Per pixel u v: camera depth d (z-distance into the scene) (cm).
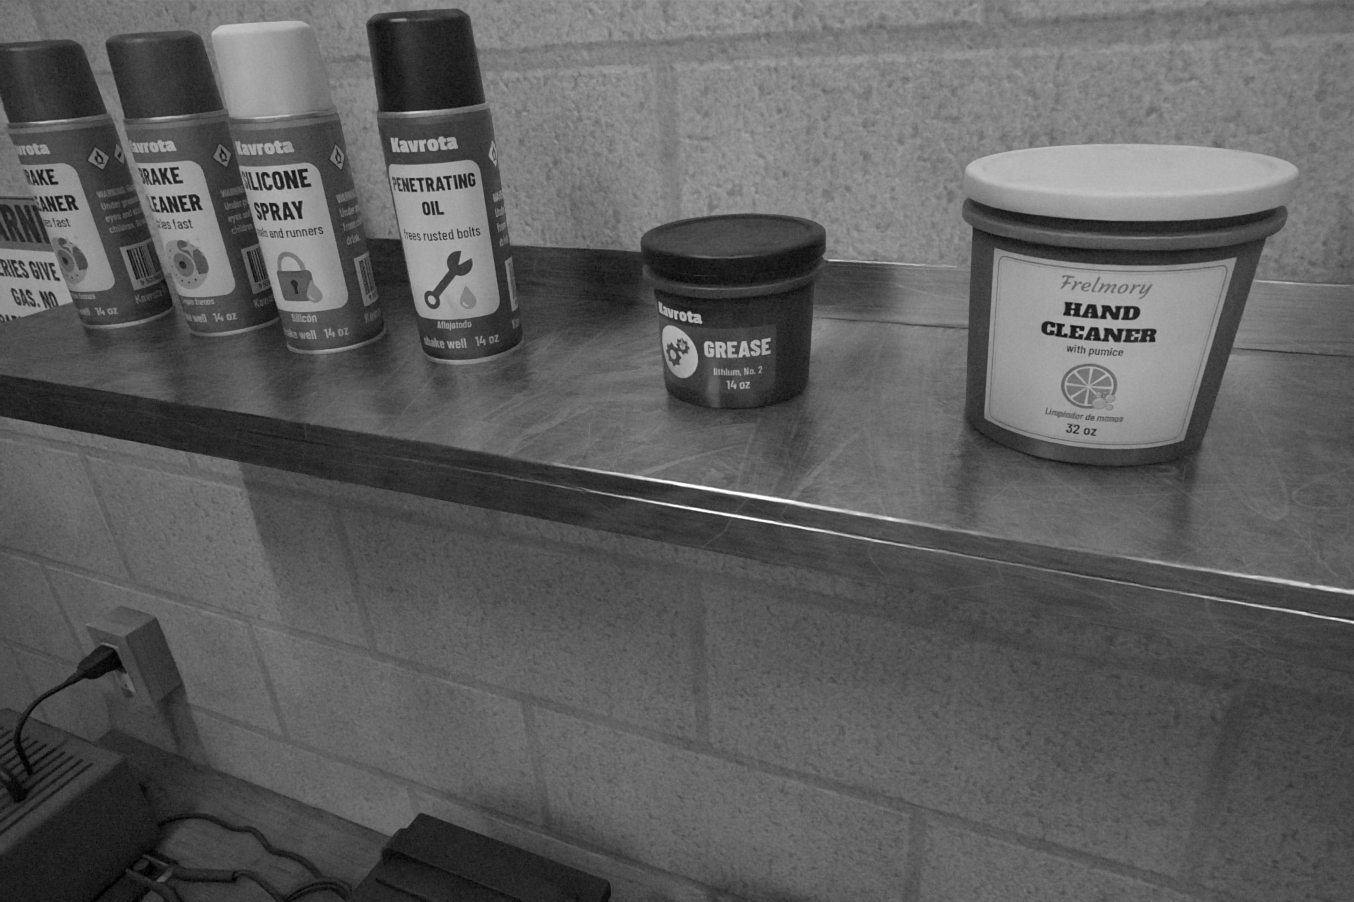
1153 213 32.6
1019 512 35.7
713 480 39.7
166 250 62.0
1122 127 48.1
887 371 50.1
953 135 51.7
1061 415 38.1
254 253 63.7
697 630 77.6
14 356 62.7
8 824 100.9
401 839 86.8
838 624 70.9
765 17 53.1
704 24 54.8
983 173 37.9
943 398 46.3
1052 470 38.6
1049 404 38.2
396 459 46.7
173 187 59.2
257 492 95.5
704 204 60.0
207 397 53.0
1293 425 41.1
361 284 58.8
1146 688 62.2
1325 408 42.5
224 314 63.4
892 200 54.8
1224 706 60.4
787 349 45.7
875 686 72.2
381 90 49.3
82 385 56.3
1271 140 45.7
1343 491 35.6
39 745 112.2
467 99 49.8
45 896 103.1
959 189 52.9
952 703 69.7
